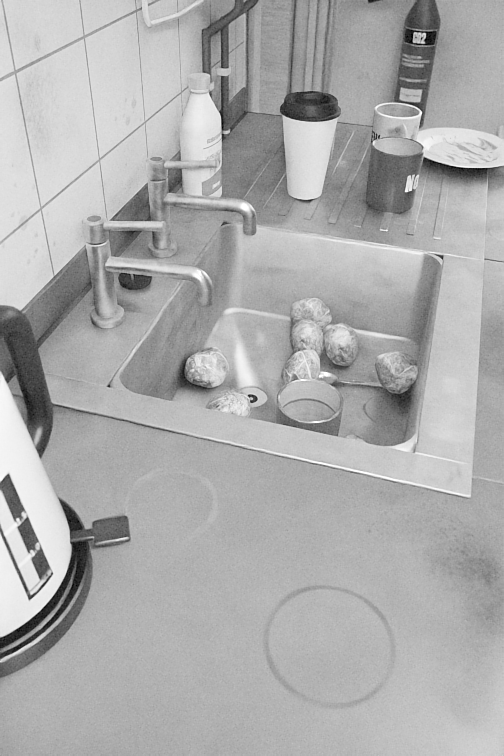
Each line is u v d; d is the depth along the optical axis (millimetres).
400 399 969
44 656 505
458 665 503
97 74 827
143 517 608
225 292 1106
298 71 2260
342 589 553
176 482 640
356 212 1069
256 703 481
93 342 800
